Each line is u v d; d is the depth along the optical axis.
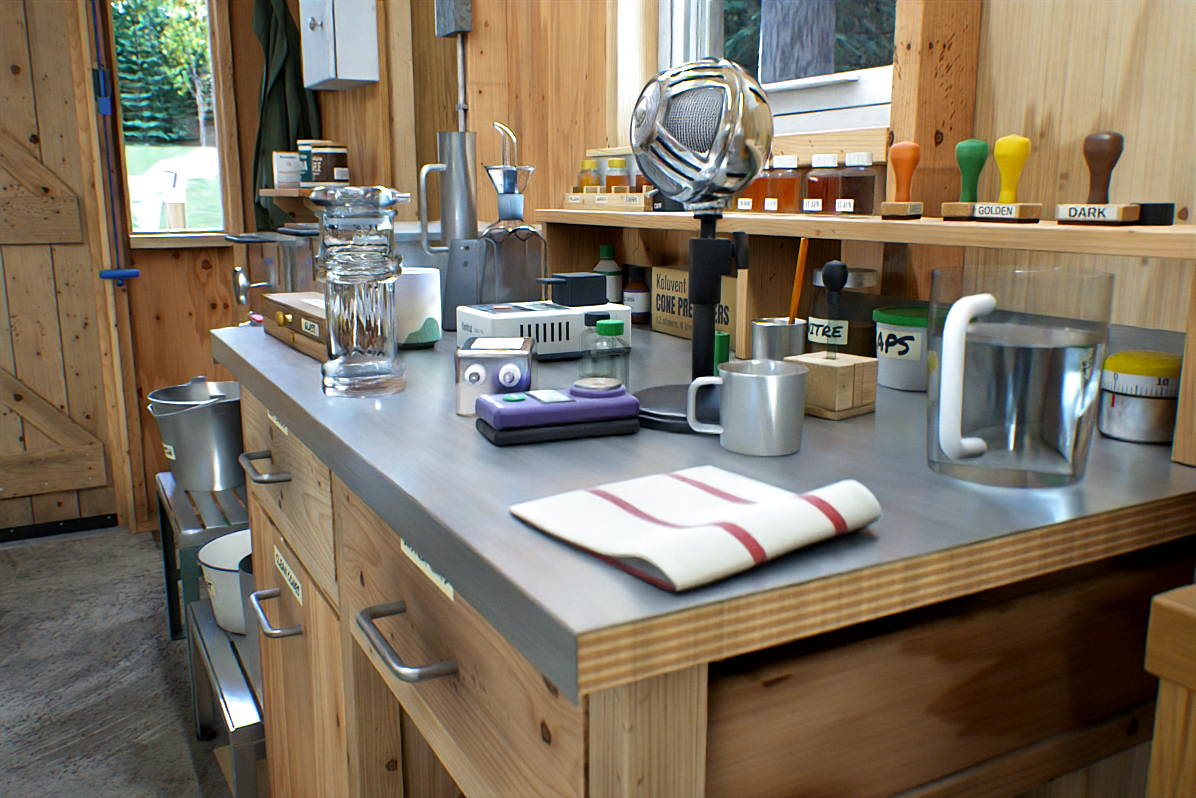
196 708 2.020
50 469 3.174
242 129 3.271
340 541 0.928
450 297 1.335
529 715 0.554
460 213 1.357
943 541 0.531
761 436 0.698
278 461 1.157
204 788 1.862
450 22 2.034
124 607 2.675
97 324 3.182
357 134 2.784
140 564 2.984
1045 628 0.662
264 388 1.023
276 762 1.395
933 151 1.060
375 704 0.956
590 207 1.446
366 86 2.665
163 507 2.444
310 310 1.140
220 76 3.138
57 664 2.352
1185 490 0.621
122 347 3.138
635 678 0.442
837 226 0.939
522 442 0.733
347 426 0.794
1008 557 0.548
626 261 1.625
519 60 2.069
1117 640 0.704
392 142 2.658
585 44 1.818
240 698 1.604
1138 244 0.681
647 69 1.581
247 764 1.531
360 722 0.952
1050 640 0.667
